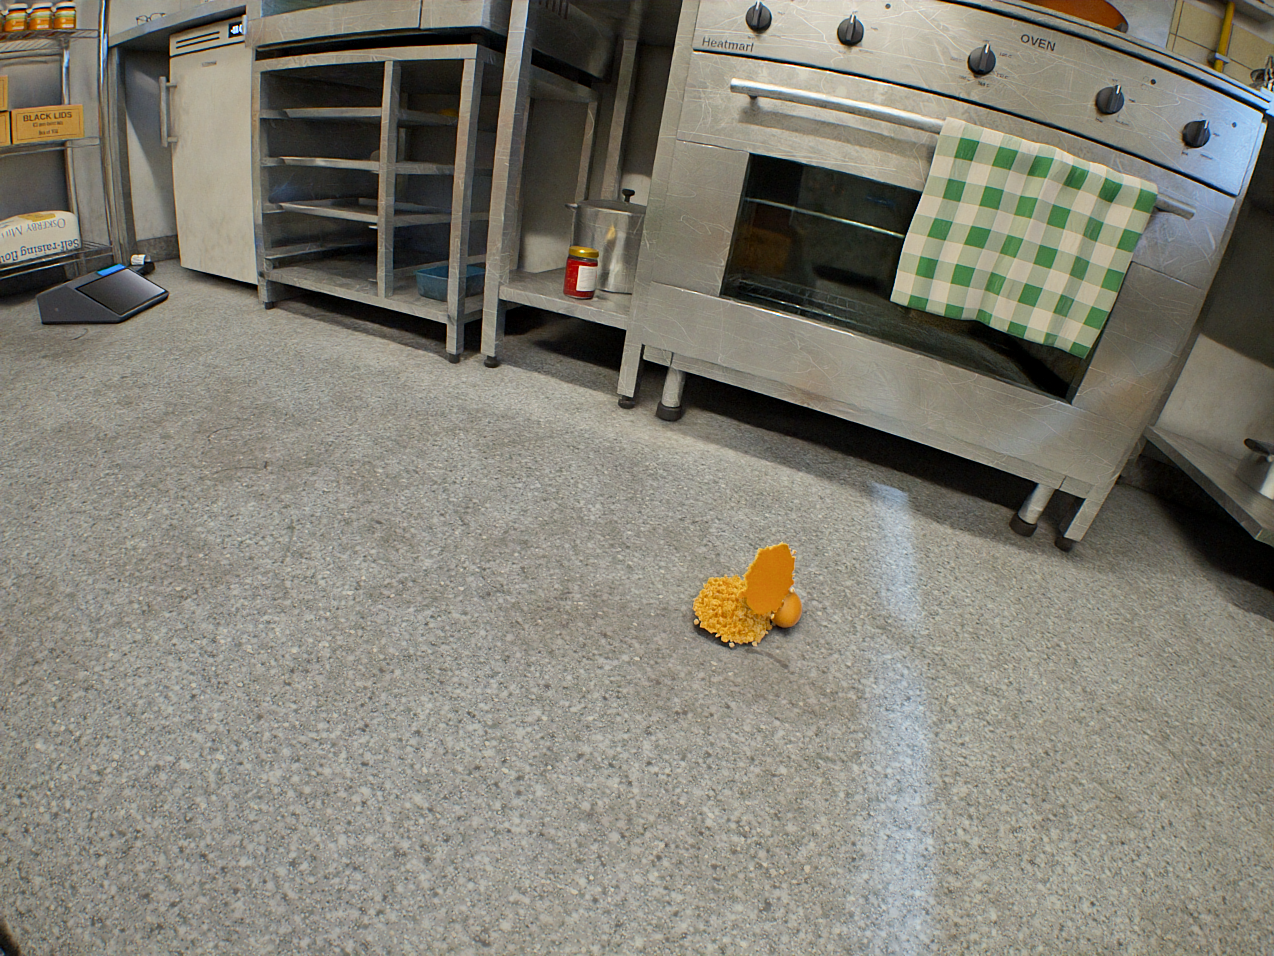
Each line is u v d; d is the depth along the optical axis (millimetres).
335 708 467
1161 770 511
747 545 821
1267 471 932
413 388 1112
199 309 1377
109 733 373
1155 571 946
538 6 1006
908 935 358
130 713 397
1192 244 623
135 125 1541
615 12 1097
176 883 295
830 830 442
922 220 718
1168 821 448
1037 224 656
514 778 448
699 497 920
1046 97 630
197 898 292
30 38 858
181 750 386
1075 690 627
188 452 770
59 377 901
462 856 378
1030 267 684
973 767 513
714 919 364
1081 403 784
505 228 1120
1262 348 1083
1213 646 741
